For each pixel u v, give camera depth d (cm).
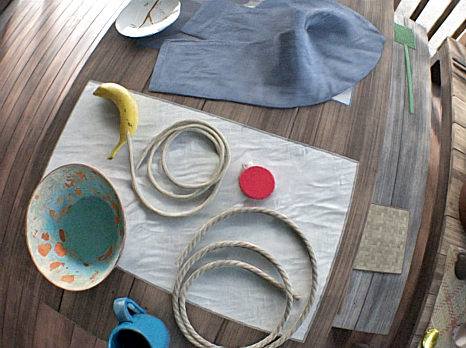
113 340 36.2
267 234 49.2
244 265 46.9
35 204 43.6
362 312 72.7
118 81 56.7
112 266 43.5
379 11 62.9
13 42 154.1
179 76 56.4
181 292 45.8
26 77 143.9
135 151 52.7
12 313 108.3
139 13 60.9
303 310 45.9
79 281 42.3
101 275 43.4
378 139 53.6
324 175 51.7
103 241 48.4
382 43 59.5
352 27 59.4
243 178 50.3
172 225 49.5
